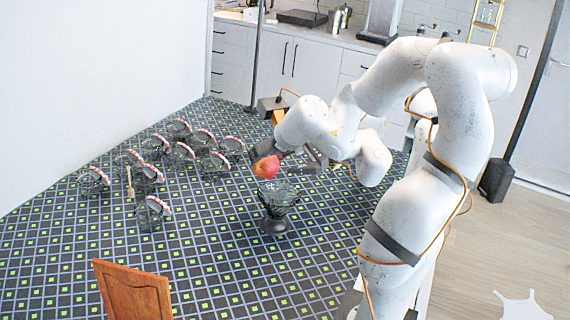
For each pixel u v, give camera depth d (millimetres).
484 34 2601
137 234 1026
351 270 1005
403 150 2916
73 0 1012
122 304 721
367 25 2653
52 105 1071
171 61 1562
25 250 901
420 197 511
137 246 988
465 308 1808
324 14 2916
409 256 532
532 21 2401
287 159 1454
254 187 1281
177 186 1236
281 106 937
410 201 515
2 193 973
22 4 858
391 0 2503
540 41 2431
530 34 2445
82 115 1200
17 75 918
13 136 964
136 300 704
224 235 1070
